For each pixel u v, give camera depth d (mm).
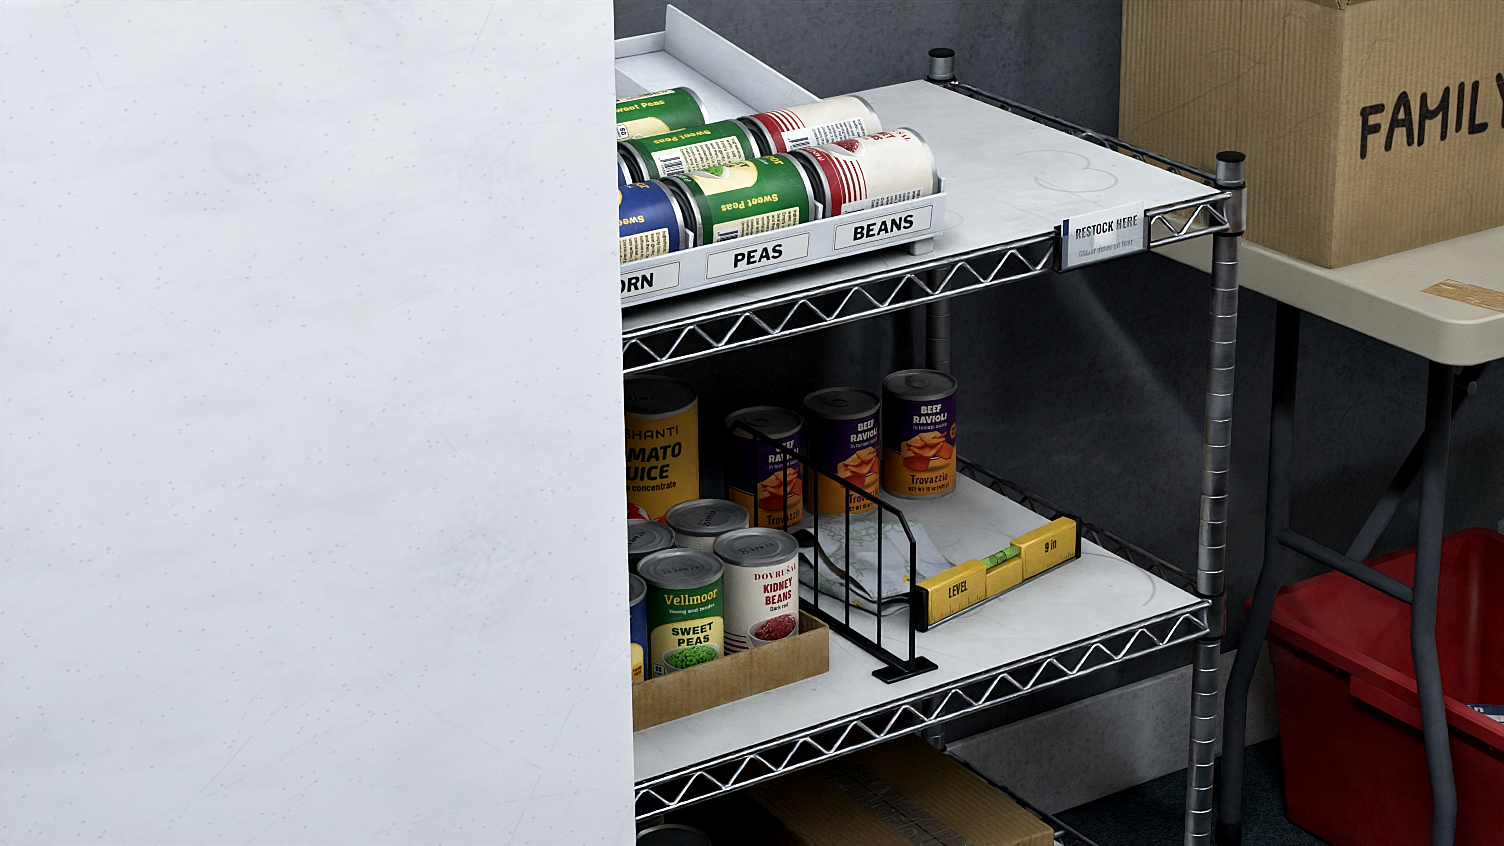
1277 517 3340
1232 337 2858
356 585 1885
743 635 2779
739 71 2840
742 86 2841
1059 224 2714
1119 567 3016
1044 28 3266
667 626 2727
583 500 1960
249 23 1735
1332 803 3497
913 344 3294
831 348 3234
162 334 1762
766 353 3189
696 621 2726
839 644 2867
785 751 3240
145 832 1853
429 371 1869
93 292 1731
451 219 1846
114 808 1837
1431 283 2931
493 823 1996
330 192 1795
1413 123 2974
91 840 1834
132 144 1718
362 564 1883
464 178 1842
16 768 1792
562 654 1987
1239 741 3483
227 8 1725
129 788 1838
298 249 1795
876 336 3263
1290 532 3338
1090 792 3629
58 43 1676
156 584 1808
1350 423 3707
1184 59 3072
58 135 1692
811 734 2716
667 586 2712
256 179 1766
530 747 1994
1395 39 2926
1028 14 3248
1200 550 2942
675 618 2722
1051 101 3301
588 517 1966
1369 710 3389
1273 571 3363
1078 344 3425
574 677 1997
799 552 3016
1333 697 3436
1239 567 3674
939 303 3221
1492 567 3664
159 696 1831
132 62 1703
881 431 3305
